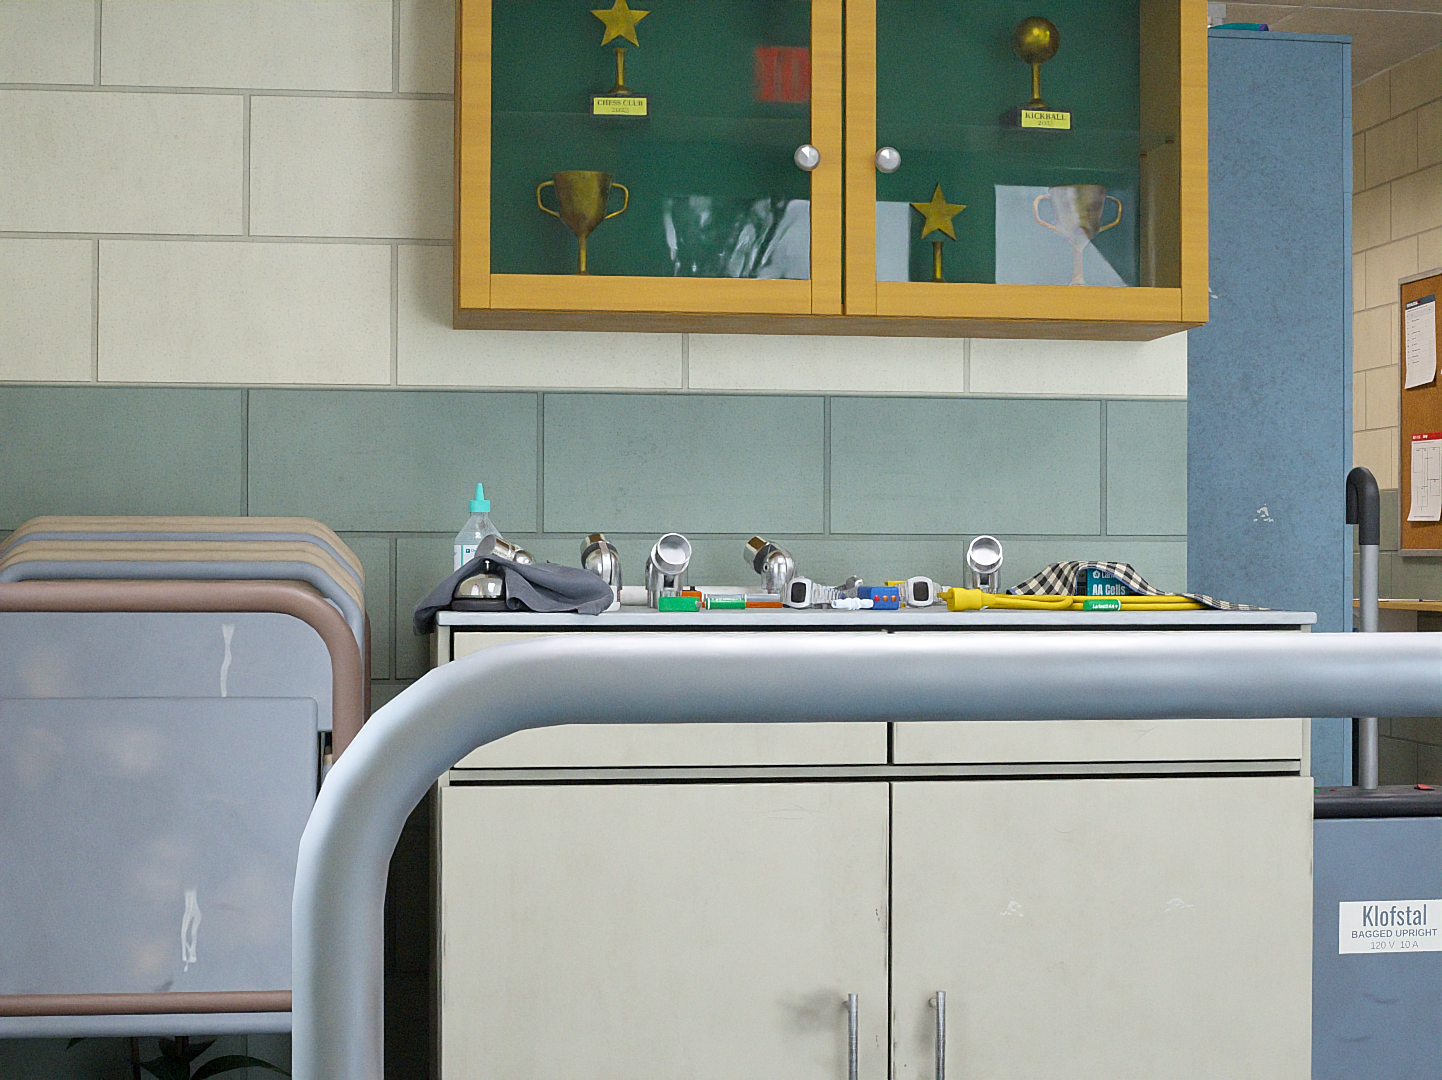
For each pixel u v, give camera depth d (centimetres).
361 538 319.2
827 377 328.4
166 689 262.7
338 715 188.3
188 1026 244.6
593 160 321.7
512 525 322.1
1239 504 366.6
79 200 314.1
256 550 276.0
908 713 62.4
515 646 61.1
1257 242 367.2
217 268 316.6
